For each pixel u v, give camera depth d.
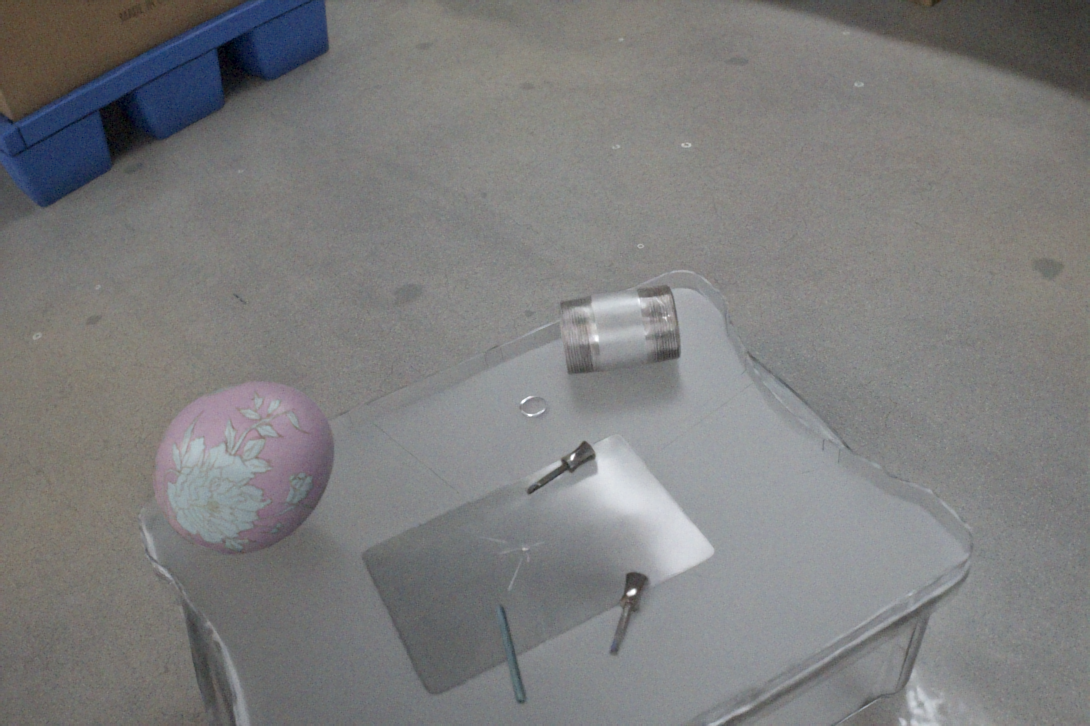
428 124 1.473
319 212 1.332
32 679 0.825
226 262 1.275
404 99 1.546
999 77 1.380
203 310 1.204
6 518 0.980
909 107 1.343
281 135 1.517
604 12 1.696
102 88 1.446
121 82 1.464
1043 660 0.718
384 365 1.082
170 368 1.128
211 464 0.630
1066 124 1.268
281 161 1.454
